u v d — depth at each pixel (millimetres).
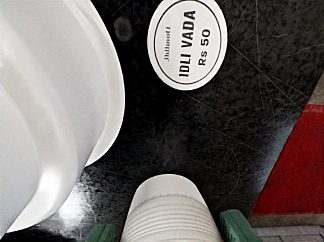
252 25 86
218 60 91
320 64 99
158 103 104
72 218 155
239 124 117
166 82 95
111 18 79
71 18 69
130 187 140
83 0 73
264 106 111
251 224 1961
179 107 106
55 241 172
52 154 53
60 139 51
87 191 138
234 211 107
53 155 54
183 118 111
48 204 65
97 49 82
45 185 60
